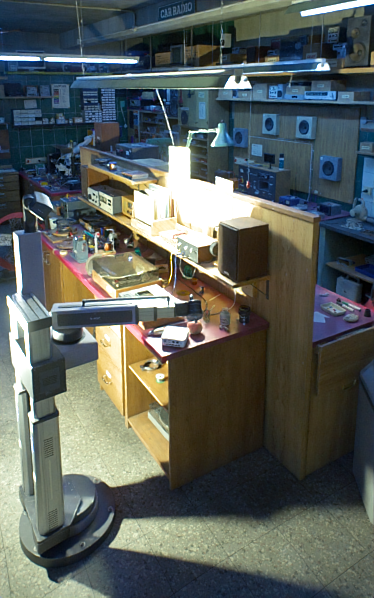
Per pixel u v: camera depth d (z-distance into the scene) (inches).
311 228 96.81
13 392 141.78
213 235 116.92
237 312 117.10
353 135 199.82
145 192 140.26
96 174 183.90
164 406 106.86
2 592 89.16
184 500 104.88
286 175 224.76
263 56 230.45
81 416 131.26
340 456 116.65
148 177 155.72
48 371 83.77
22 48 312.17
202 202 130.93
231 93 251.41
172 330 104.72
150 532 97.77
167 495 106.15
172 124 311.31
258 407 116.35
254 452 118.19
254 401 115.25
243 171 241.21
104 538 96.09
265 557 93.11
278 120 235.50
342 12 198.32
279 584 88.94
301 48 206.31
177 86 112.58
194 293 127.75
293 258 102.44
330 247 193.28
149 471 112.62
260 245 106.92
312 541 96.26
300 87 209.66
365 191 195.56
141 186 163.37
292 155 231.63
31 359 83.19
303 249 99.51
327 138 211.84
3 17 245.91
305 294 100.69
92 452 118.51
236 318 113.08
